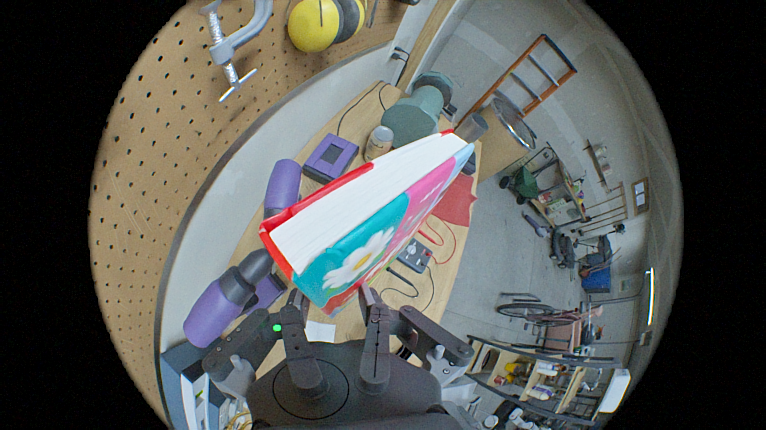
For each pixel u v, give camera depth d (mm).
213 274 283
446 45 1198
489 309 1582
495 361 1180
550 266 2209
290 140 393
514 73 1035
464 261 1620
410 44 680
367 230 58
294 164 268
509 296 1717
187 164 120
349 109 560
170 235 121
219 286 148
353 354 69
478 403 900
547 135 1481
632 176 696
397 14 296
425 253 473
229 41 54
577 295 2612
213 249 265
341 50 274
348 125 546
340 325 390
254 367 57
